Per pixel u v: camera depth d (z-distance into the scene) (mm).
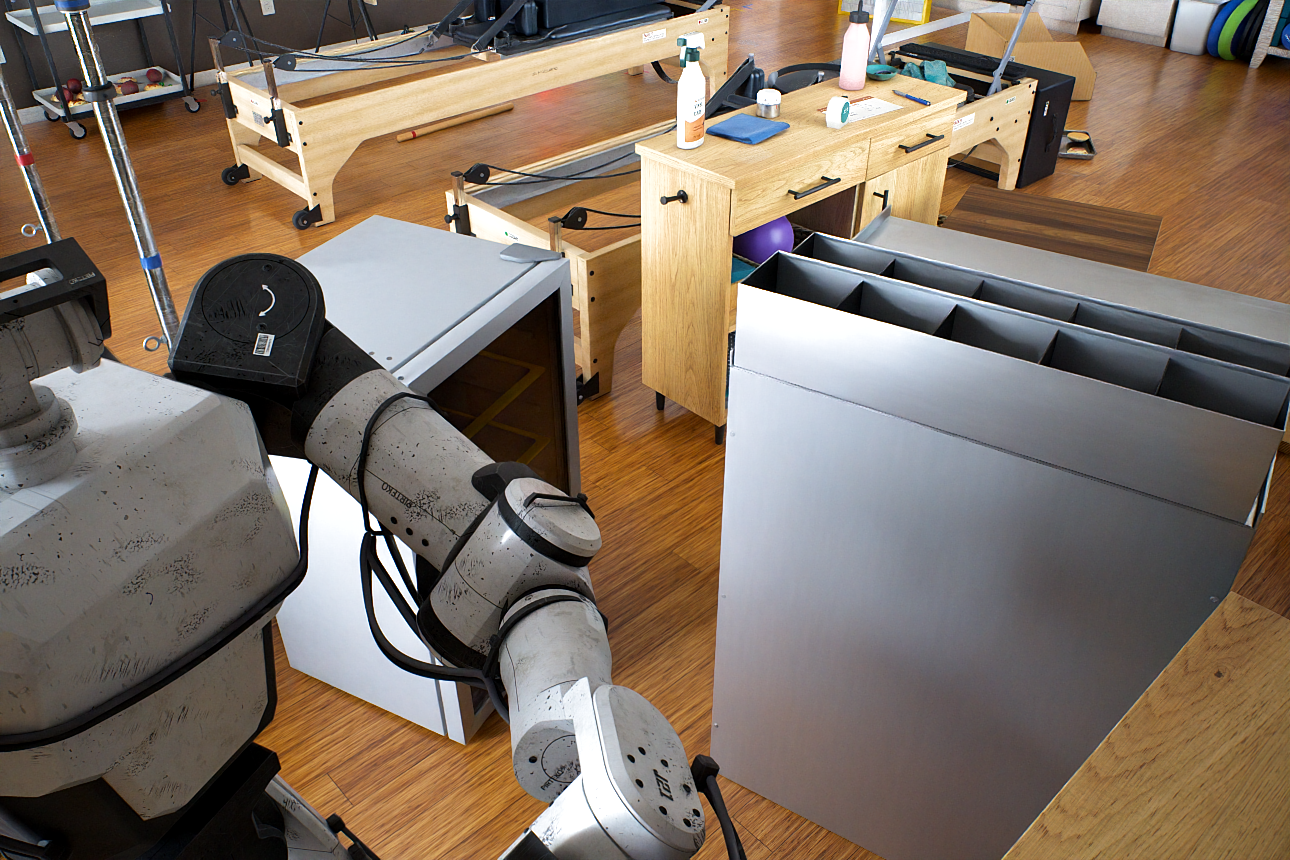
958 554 1409
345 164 4636
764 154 2472
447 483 736
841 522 1494
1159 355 1251
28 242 3973
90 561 589
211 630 675
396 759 2011
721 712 1874
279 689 2156
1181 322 1343
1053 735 1477
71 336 583
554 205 3461
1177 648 1297
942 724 1586
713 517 2606
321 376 760
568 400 2029
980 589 1418
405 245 1933
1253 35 5683
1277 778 937
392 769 1992
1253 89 5472
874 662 1599
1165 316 1351
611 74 5751
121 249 3917
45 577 570
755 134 2528
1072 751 1473
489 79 4333
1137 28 6154
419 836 1874
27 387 584
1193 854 876
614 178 3600
